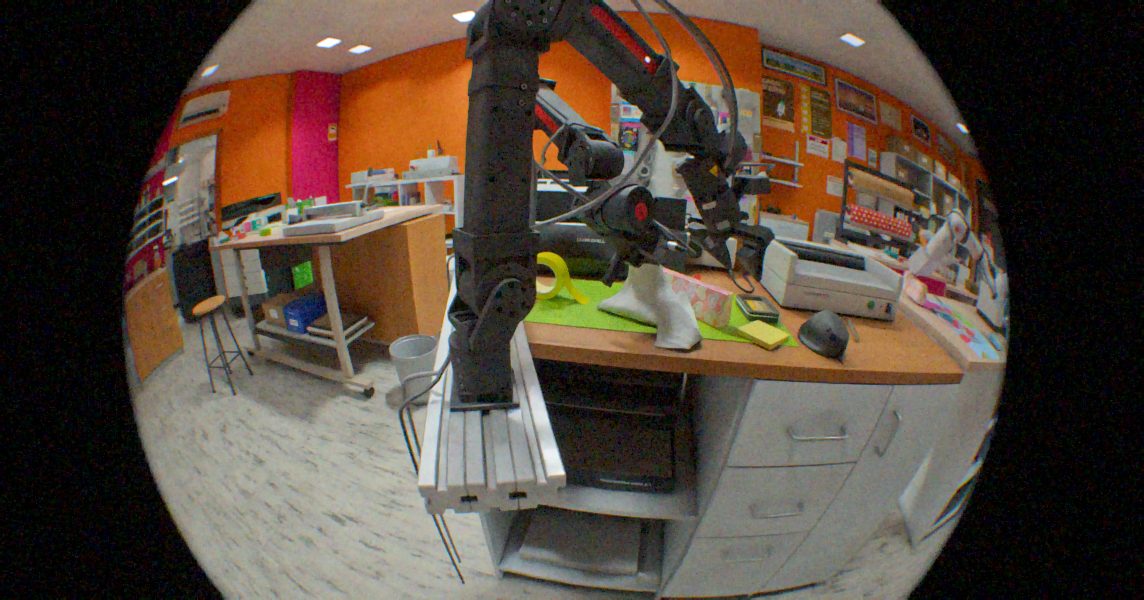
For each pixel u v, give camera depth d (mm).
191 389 1560
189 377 1681
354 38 2566
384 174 3792
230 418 1447
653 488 754
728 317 632
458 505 268
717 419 705
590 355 567
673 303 611
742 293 823
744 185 467
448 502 264
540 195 929
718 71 289
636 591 934
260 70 2239
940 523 599
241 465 1162
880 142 2735
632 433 883
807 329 570
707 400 825
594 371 1262
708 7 2215
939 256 641
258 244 1575
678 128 378
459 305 379
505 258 321
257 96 2515
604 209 479
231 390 1696
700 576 765
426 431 314
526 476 272
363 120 3914
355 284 2107
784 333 588
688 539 731
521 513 1156
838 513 607
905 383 463
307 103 3262
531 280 336
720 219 460
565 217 393
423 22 2645
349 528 1059
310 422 1599
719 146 402
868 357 516
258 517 933
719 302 620
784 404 532
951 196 2384
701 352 552
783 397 528
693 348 564
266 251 2215
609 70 335
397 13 2268
